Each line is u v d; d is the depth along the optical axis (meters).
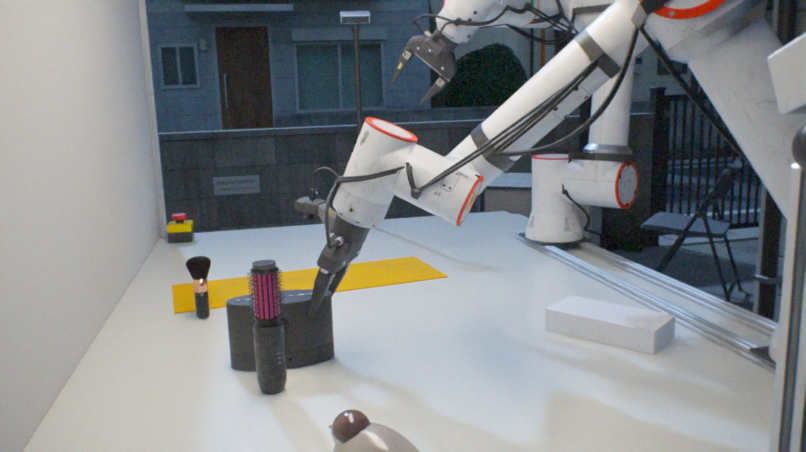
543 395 0.889
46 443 0.803
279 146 4.433
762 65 0.706
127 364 1.040
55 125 1.014
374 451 0.663
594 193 1.572
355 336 1.130
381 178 0.917
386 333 1.140
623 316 1.071
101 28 1.386
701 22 0.708
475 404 0.870
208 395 0.922
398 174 0.904
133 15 1.799
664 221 3.903
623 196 1.557
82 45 1.215
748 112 0.724
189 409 0.881
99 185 1.274
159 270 1.615
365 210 0.933
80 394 0.937
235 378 0.975
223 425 0.835
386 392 0.914
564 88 0.873
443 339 1.103
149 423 0.846
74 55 1.154
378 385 0.936
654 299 1.210
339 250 0.947
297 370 0.997
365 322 1.198
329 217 0.976
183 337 1.151
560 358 1.009
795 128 0.706
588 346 1.053
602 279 1.389
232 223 4.453
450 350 1.055
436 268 1.551
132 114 1.682
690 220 3.650
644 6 0.716
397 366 1.000
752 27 0.708
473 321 1.185
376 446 0.666
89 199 1.190
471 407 0.862
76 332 1.049
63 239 1.015
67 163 1.065
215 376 0.984
